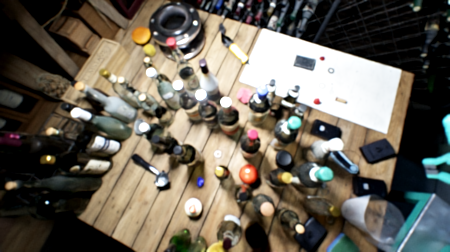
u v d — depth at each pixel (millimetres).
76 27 900
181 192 824
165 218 800
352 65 923
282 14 1186
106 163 832
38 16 1138
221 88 946
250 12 1293
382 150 781
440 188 1516
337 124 856
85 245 1591
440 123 1653
